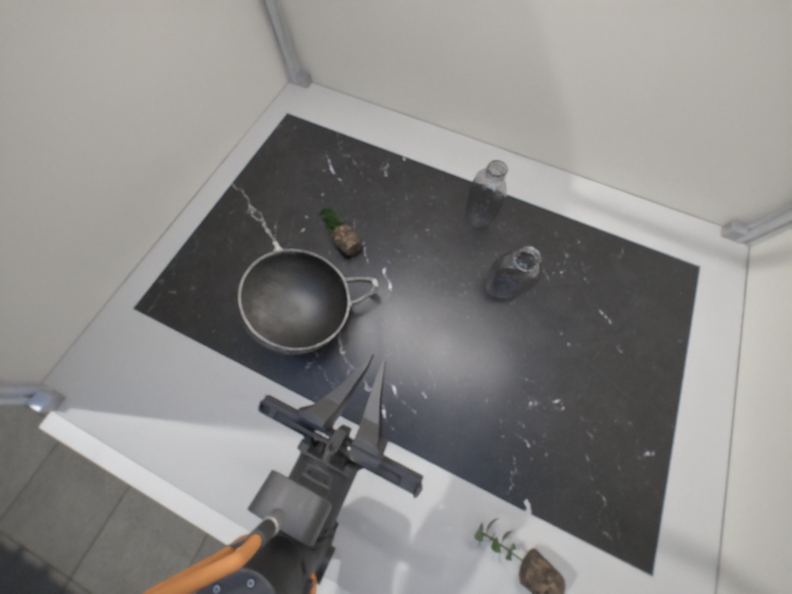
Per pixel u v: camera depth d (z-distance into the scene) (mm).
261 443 525
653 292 617
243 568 197
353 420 536
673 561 471
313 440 298
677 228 668
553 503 496
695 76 475
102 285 587
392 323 594
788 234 583
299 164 721
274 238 656
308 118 771
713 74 464
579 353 576
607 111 571
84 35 429
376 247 649
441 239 656
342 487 269
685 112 521
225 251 645
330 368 566
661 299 612
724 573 458
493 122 691
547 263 638
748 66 440
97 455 520
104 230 552
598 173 689
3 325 475
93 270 562
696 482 507
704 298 614
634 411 542
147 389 554
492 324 594
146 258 640
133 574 1194
